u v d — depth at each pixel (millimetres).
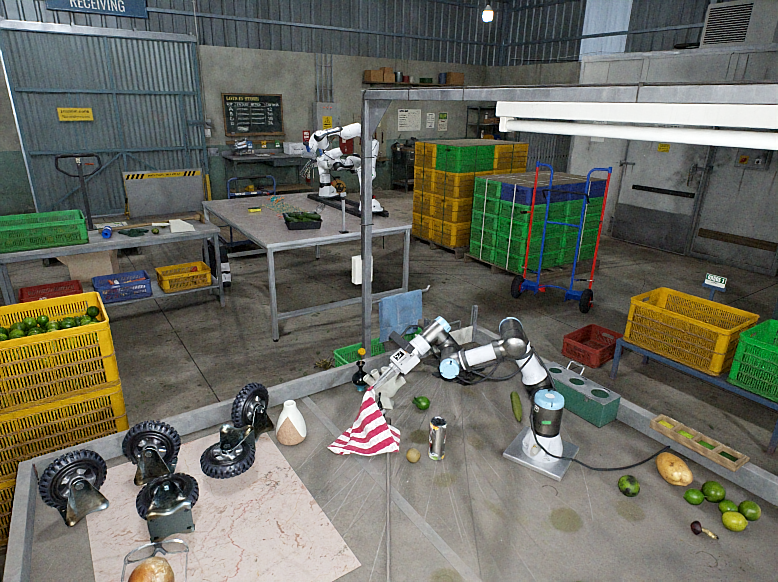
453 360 1592
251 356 3744
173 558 1261
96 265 5159
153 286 4481
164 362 3639
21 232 3600
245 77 8602
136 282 4154
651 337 3234
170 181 8058
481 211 5602
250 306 4648
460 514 1414
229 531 1342
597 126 1059
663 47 8807
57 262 5786
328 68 9368
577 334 3918
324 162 5107
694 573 1247
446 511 1423
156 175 7918
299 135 9448
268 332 4135
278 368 3583
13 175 7246
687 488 1524
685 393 3357
